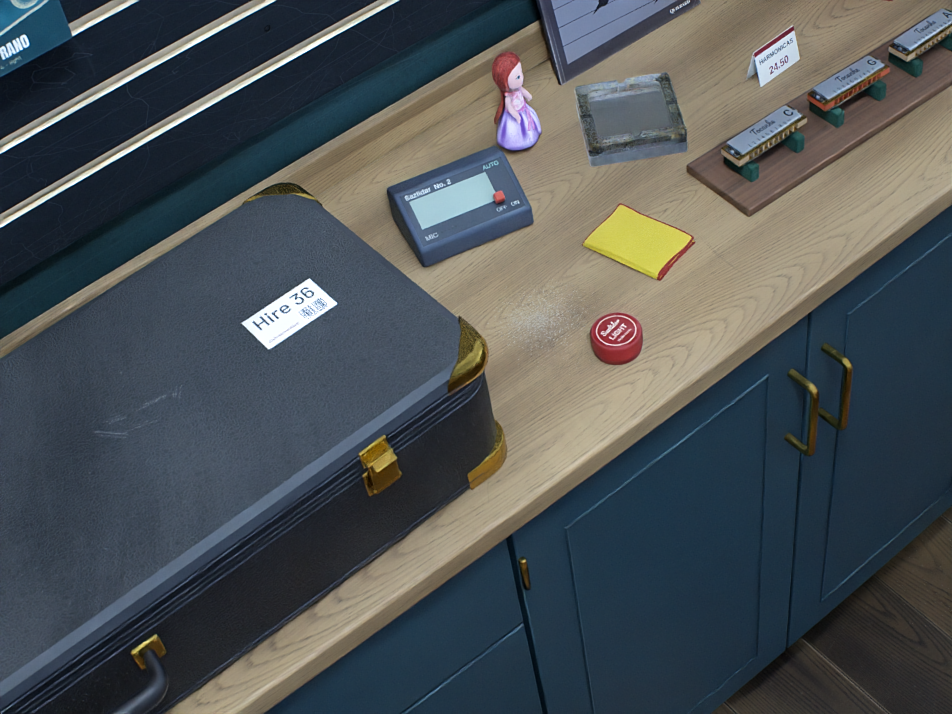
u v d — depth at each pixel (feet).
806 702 6.662
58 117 4.435
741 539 5.439
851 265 4.697
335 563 4.003
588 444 4.328
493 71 5.070
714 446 4.866
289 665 3.946
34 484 3.834
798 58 5.424
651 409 4.389
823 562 6.134
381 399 3.874
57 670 3.473
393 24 5.096
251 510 3.685
